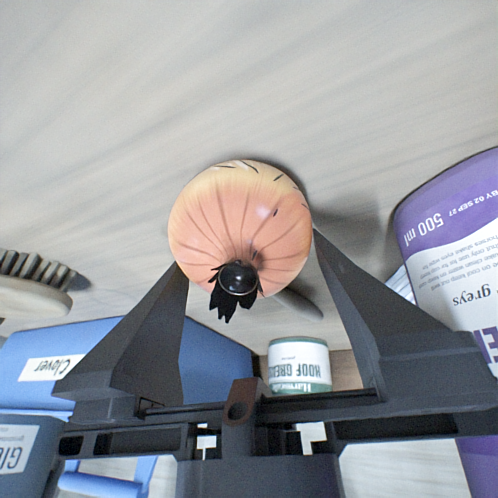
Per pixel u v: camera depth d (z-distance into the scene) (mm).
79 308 378
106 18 103
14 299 245
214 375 400
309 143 144
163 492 560
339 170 158
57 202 192
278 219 122
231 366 451
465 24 100
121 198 186
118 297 338
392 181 164
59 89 126
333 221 197
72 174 170
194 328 389
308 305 304
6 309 269
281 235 124
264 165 133
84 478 427
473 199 134
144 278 290
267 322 395
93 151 154
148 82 122
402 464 415
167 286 143
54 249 247
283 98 125
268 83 120
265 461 79
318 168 158
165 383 136
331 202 181
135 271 277
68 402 338
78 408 117
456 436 88
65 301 264
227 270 114
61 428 679
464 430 89
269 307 345
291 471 79
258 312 362
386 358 85
